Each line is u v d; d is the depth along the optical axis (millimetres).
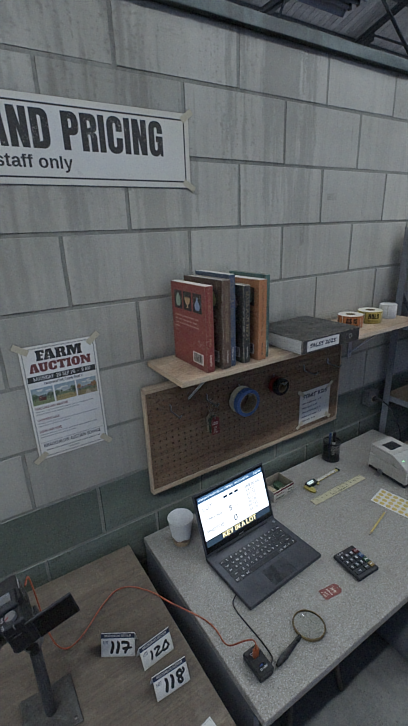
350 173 1553
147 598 1175
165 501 1478
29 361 1072
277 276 1486
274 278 1481
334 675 1636
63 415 1166
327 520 1470
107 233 1100
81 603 1168
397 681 1606
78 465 1239
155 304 1238
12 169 933
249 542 1360
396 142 1654
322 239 1567
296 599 1164
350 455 1876
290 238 1473
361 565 1255
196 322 1132
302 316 1582
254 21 1147
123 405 1271
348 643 1037
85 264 1087
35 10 880
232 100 1197
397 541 1361
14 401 1080
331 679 1622
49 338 1087
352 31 9102
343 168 1530
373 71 1480
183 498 1528
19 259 995
